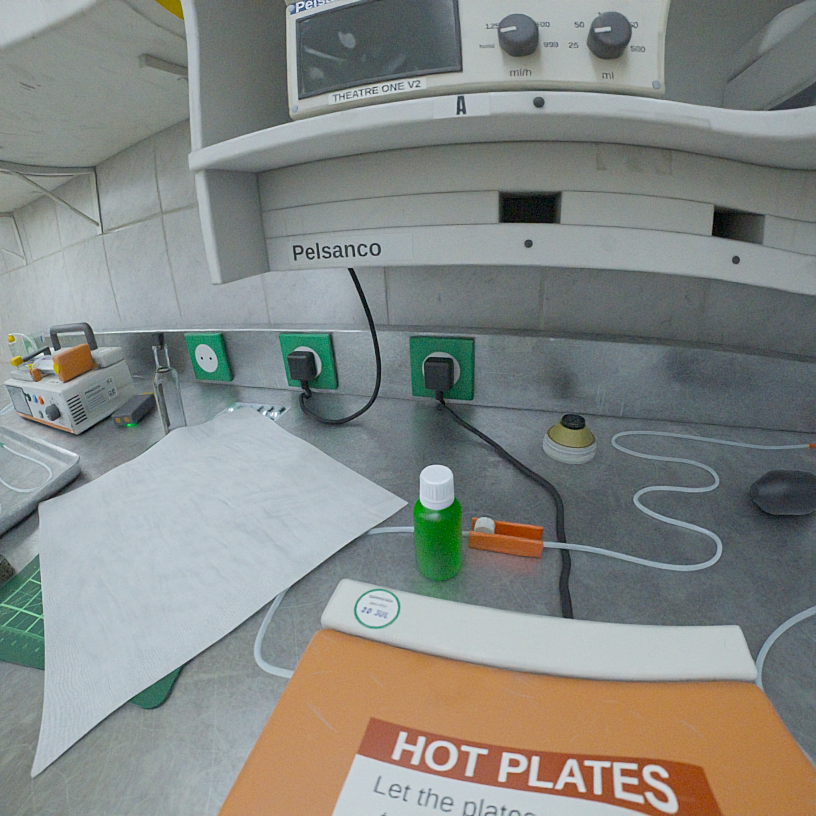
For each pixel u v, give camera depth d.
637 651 0.130
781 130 0.125
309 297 0.534
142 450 0.426
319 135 0.193
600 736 0.100
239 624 0.223
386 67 0.172
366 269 0.493
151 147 0.487
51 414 0.434
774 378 0.367
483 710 0.116
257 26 0.225
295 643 0.212
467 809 0.084
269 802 0.085
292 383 0.557
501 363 0.464
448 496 0.230
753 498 0.272
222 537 0.291
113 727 0.146
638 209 0.217
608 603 0.225
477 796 0.087
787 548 0.230
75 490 0.346
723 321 0.392
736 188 0.188
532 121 0.173
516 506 0.321
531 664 0.134
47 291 0.719
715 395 0.401
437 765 0.098
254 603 0.234
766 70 0.183
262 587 0.247
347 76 0.179
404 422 0.467
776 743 0.087
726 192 0.192
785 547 0.232
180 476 0.370
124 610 0.217
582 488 0.335
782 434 0.381
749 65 0.199
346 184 0.263
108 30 0.210
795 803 0.079
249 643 0.210
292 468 0.380
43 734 0.141
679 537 0.267
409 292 0.491
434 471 0.234
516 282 0.448
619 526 0.288
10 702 0.154
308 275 0.519
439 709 0.118
